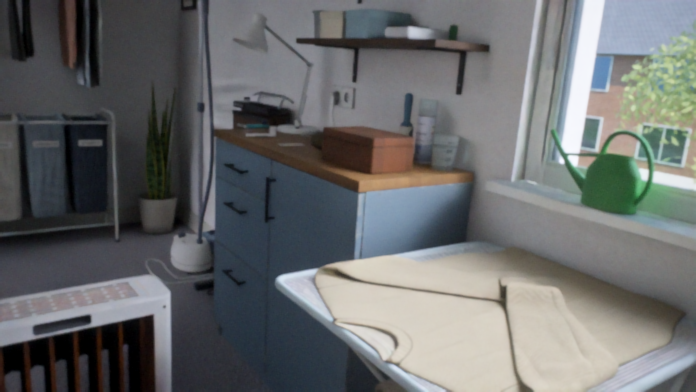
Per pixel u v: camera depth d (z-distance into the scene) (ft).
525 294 3.759
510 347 3.188
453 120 5.687
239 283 6.758
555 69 4.838
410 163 5.246
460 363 2.973
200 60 9.600
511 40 5.017
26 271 9.670
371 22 5.707
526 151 5.160
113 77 11.833
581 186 4.460
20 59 9.896
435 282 3.990
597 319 3.642
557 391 2.643
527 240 5.049
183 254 9.953
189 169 12.528
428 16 5.864
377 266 4.168
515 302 3.715
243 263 6.847
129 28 11.788
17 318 3.464
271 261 6.196
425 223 5.227
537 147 5.055
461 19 5.488
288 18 8.302
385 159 5.038
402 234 5.090
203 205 9.755
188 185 12.674
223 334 7.905
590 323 3.575
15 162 10.195
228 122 10.483
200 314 8.535
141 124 12.385
